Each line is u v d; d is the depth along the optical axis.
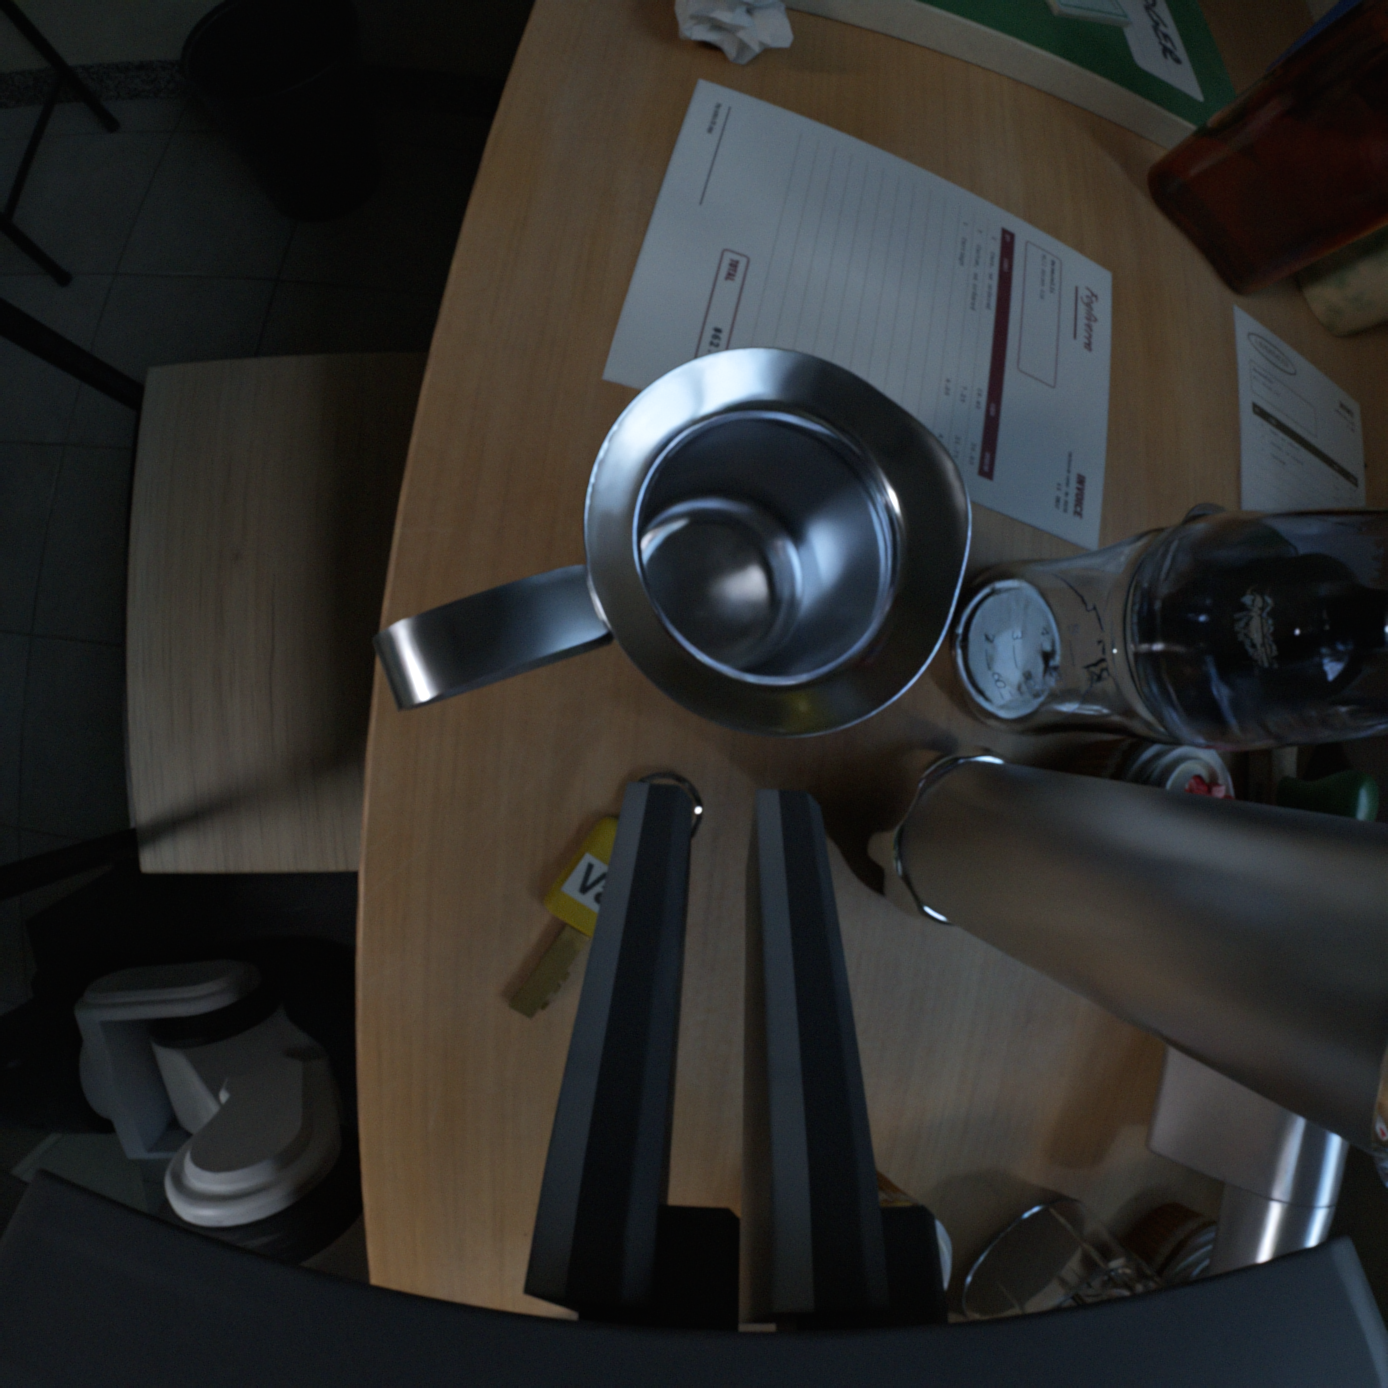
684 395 0.125
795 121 0.212
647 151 0.200
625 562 0.124
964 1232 0.232
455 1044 0.185
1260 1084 0.080
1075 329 0.243
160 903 0.627
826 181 0.215
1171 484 0.257
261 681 0.413
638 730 0.199
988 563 0.231
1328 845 0.081
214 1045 0.488
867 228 0.219
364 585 0.432
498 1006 0.188
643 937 0.063
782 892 0.069
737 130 0.206
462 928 0.186
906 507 0.139
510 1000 0.185
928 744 0.224
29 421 0.706
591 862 0.187
